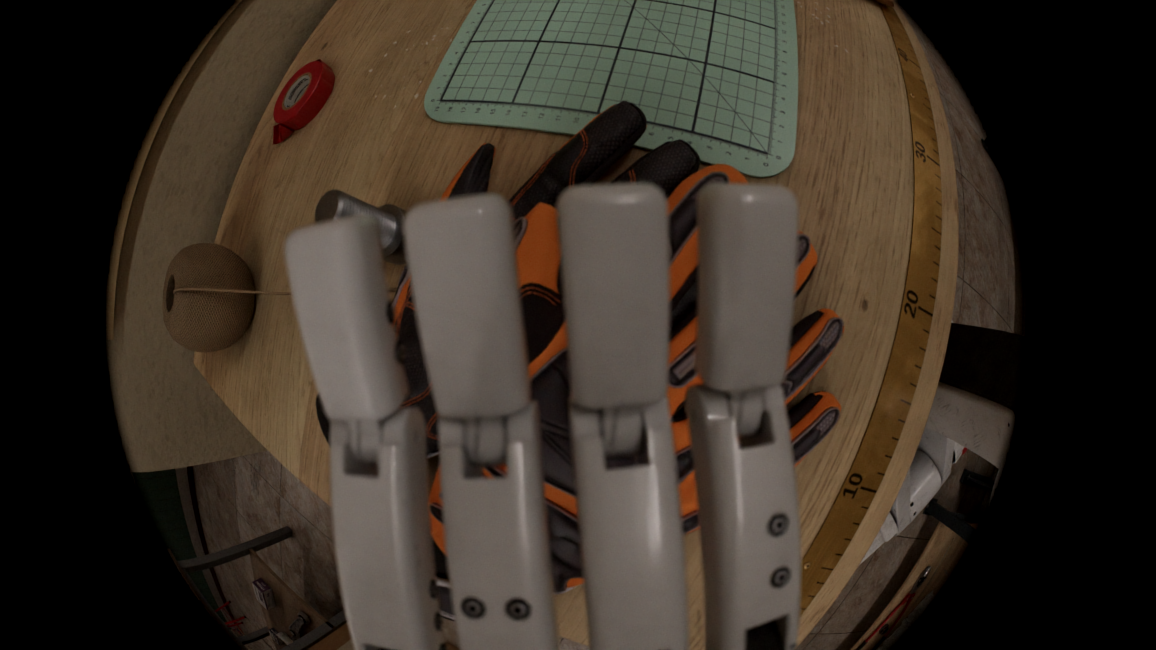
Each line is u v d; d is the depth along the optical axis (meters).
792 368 0.142
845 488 0.157
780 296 0.050
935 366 0.148
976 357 0.244
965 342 0.279
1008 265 0.692
